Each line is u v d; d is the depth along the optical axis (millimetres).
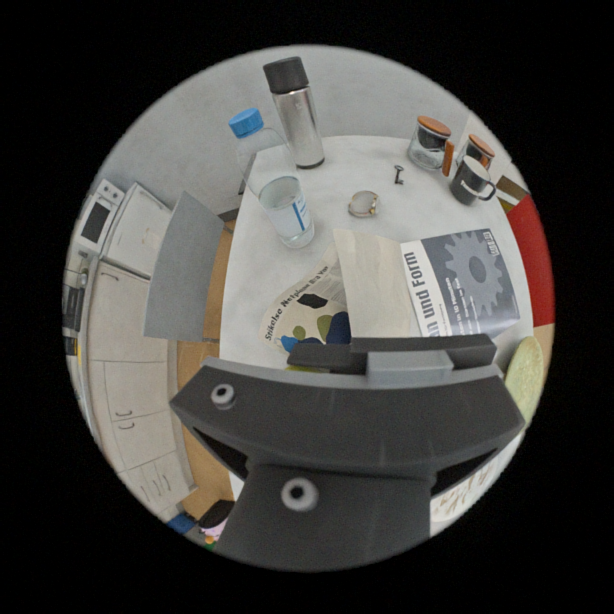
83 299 396
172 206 996
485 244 222
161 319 341
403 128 498
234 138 605
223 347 299
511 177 356
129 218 626
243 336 294
